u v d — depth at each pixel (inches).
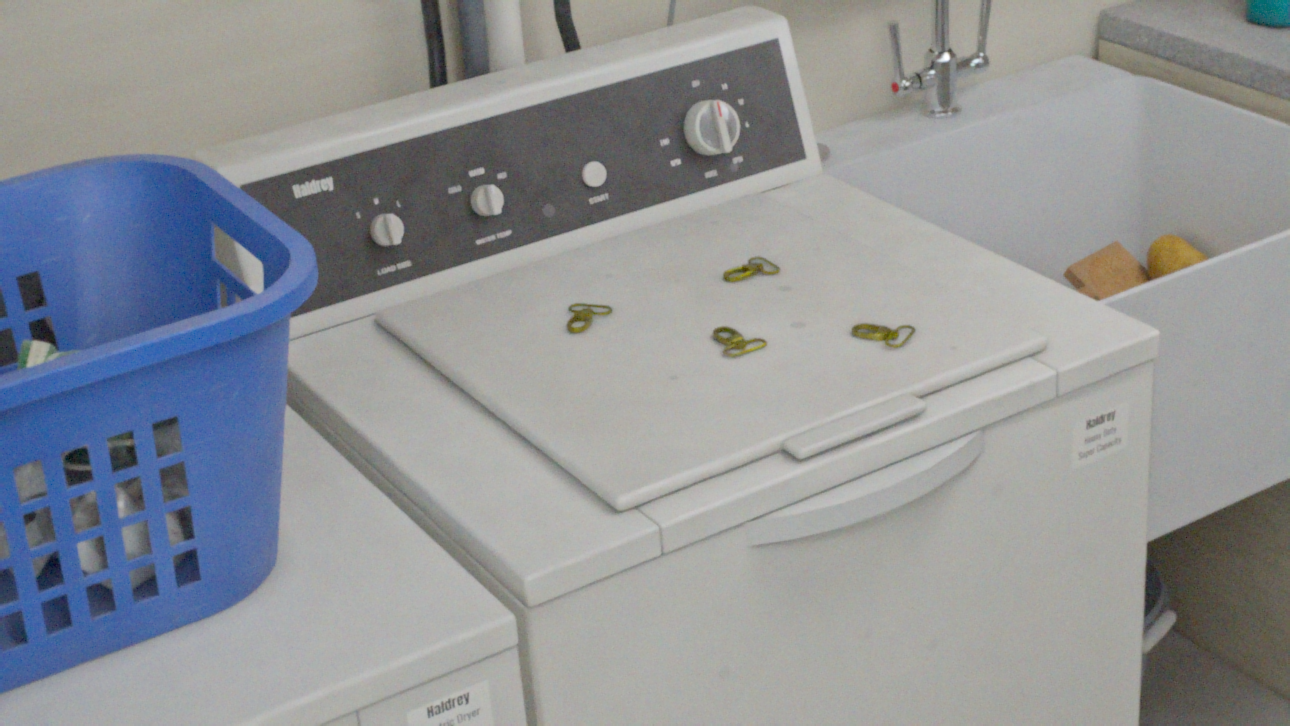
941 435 72.44
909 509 73.12
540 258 86.24
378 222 82.07
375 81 90.07
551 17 93.68
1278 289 89.93
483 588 64.35
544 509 68.31
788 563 70.84
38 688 61.16
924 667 76.55
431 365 78.31
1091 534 79.03
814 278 81.38
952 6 106.22
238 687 60.51
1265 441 94.04
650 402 73.12
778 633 71.79
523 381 75.24
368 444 73.59
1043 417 75.21
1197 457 91.72
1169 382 88.43
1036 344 75.42
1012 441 74.77
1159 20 108.87
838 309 78.75
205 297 69.23
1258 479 94.97
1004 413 73.78
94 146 84.28
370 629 62.73
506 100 85.26
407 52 90.40
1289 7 105.68
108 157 70.22
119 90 84.01
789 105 91.76
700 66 89.53
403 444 72.94
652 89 88.44
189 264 69.76
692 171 89.51
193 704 59.91
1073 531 78.39
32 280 76.34
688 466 68.92
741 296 80.37
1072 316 78.26
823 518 69.74
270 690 60.26
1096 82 106.90
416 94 85.70
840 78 103.94
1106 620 81.40
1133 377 77.11
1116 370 76.21
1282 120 102.26
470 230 84.64
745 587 70.14
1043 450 75.84
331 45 88.34
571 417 72.54
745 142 90.74
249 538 63.51
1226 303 88.34
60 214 69.61
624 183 87.95
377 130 82.66
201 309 69.71
